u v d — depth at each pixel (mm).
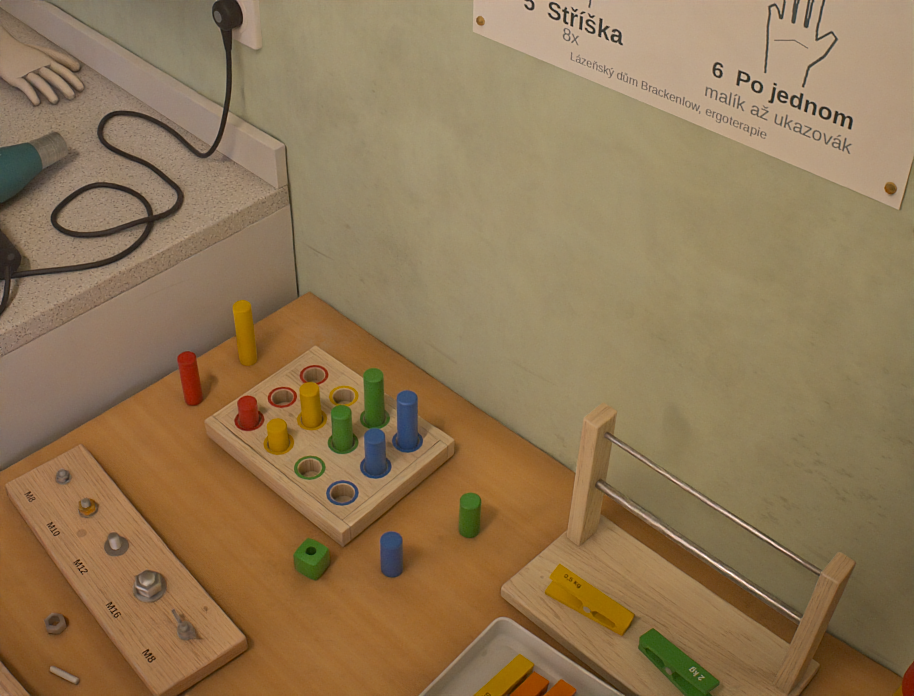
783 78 767
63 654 912
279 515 1069
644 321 965
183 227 1259
